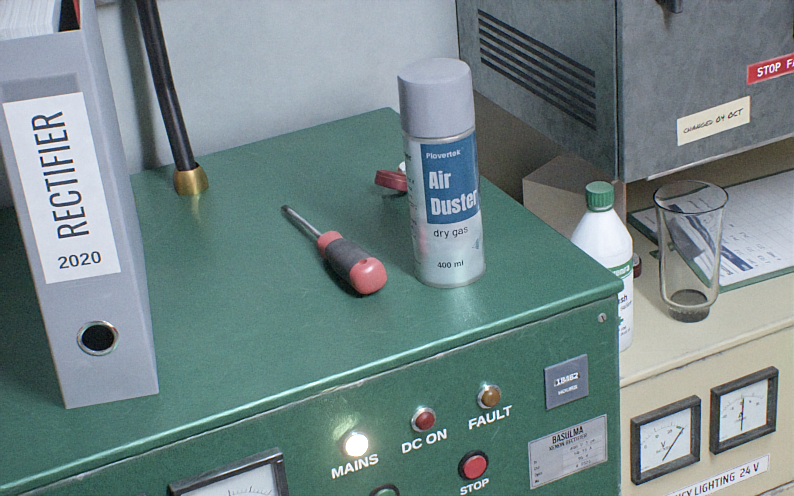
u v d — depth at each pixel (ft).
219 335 3.970
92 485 3.552
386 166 4.886
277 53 5.168
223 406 3.649
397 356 3.798
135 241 3.961
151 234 4.580
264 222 4.583
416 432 3.951
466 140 3.898
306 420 3.764
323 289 4.152
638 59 4.416
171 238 4.541
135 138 5.061
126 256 3.525
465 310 3.970
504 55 5.134
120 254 3.519
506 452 4.135
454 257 4.042
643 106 4.501
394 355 3.798
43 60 3.254
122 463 3.565
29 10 3.541
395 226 4.472
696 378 4.936
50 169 3.381
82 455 3.511
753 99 4.694
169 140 4.829
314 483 3.865
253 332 3.968
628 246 4.730
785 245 5.446
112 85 4.942
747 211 5.725
